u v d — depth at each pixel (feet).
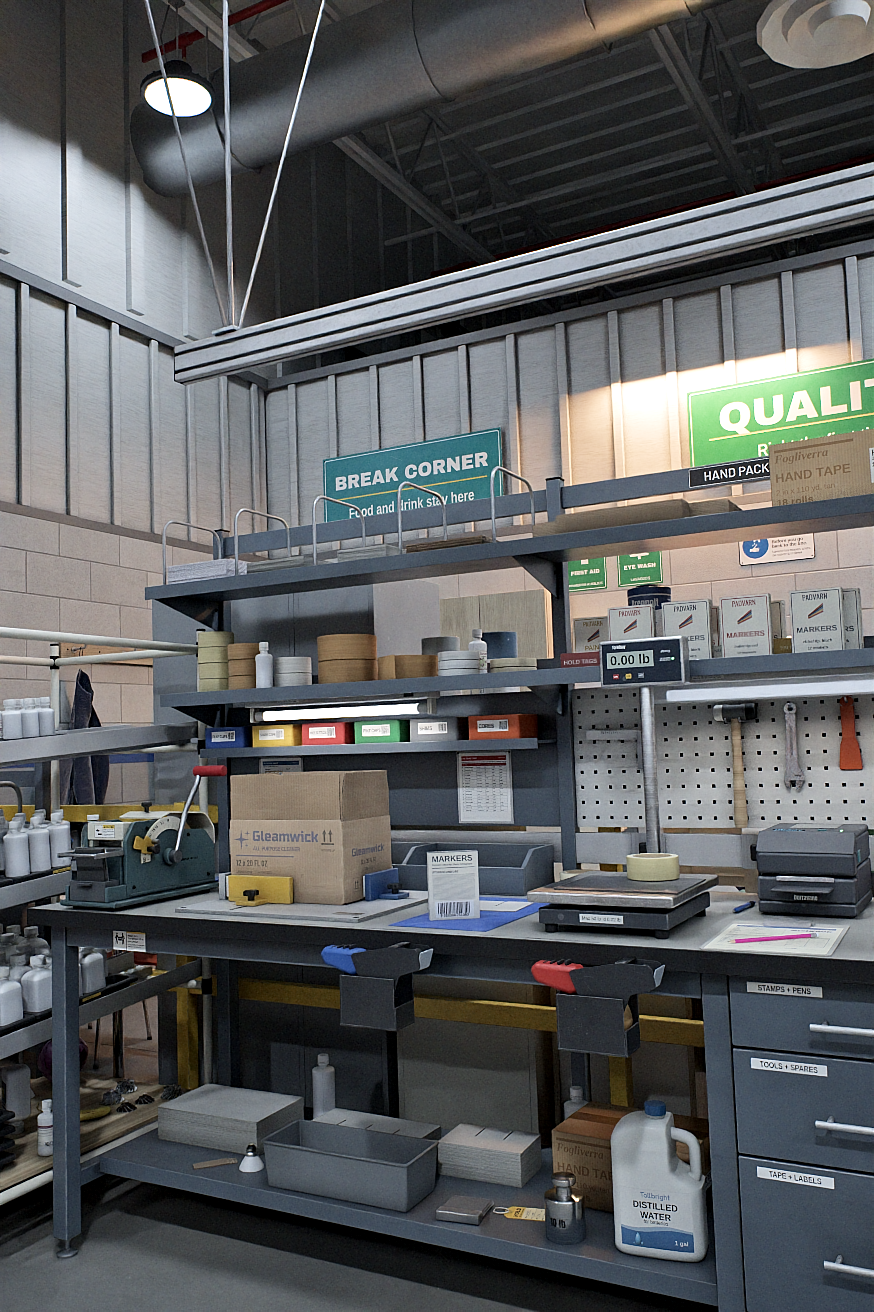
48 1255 9.196
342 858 8.675
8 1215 10.023
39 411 17.529
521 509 10.052
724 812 9.028
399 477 21.182
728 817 9.011
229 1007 11.122
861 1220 6.168
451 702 10.310
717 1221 6.580
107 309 18.886
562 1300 8.182
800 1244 6.316
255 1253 9.108
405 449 21.150
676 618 8.550
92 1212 10.028
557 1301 8.170
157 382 19.895
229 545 11.687
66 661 12.689
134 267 19.358
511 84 25.260
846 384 17.278
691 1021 9.334
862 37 14.748
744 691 8.252
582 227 32.471
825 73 25.018
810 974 6.245
